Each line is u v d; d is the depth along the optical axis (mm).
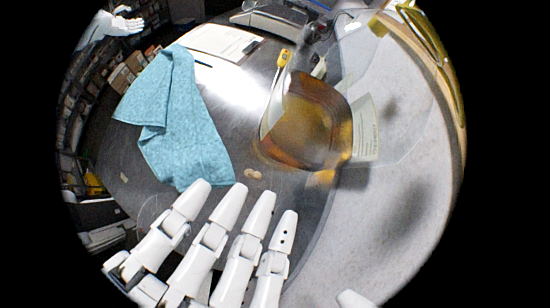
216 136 242
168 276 531
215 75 301
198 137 237
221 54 323
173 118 236
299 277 122
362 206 120
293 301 77
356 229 106
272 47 382
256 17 339
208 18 1397
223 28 371
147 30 1034
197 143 231
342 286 51
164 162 207
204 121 250
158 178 200
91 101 602
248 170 229
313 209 197
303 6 423
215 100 281
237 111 285
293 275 127
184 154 217
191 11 1240
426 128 52
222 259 184
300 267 134
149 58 845
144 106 232
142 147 208
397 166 90
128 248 473
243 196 67
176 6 1060
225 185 232
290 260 156
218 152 228
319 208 183
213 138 238
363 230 95
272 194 76
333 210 171
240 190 68
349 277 57
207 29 356
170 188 208
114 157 178
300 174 274
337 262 93
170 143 229
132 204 166
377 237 69
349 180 171
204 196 56
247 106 293
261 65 342
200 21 1486
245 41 362
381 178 110
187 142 231
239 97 296
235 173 248
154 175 206
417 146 64
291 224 64
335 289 54
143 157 208
